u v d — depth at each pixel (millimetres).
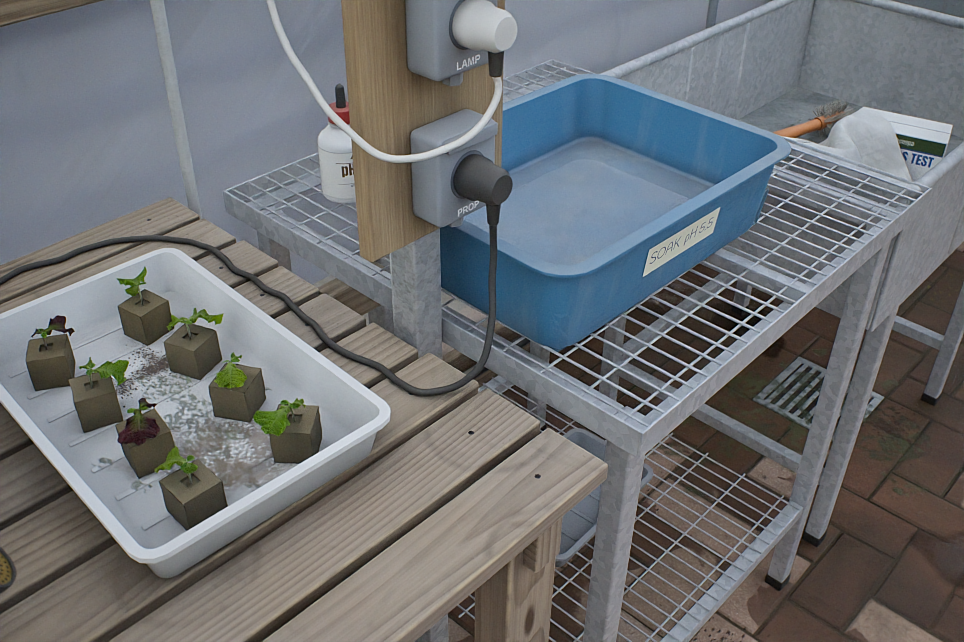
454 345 997
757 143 1120
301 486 767
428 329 969
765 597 1679
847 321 1355
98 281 962
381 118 773
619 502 956
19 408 797
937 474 1929
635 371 1935
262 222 1177
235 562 729
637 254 949
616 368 933
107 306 976
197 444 830
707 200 979
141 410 866
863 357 1525
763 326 1033
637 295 1001
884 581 1708
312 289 1037
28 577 714
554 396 916
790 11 1961
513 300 945
